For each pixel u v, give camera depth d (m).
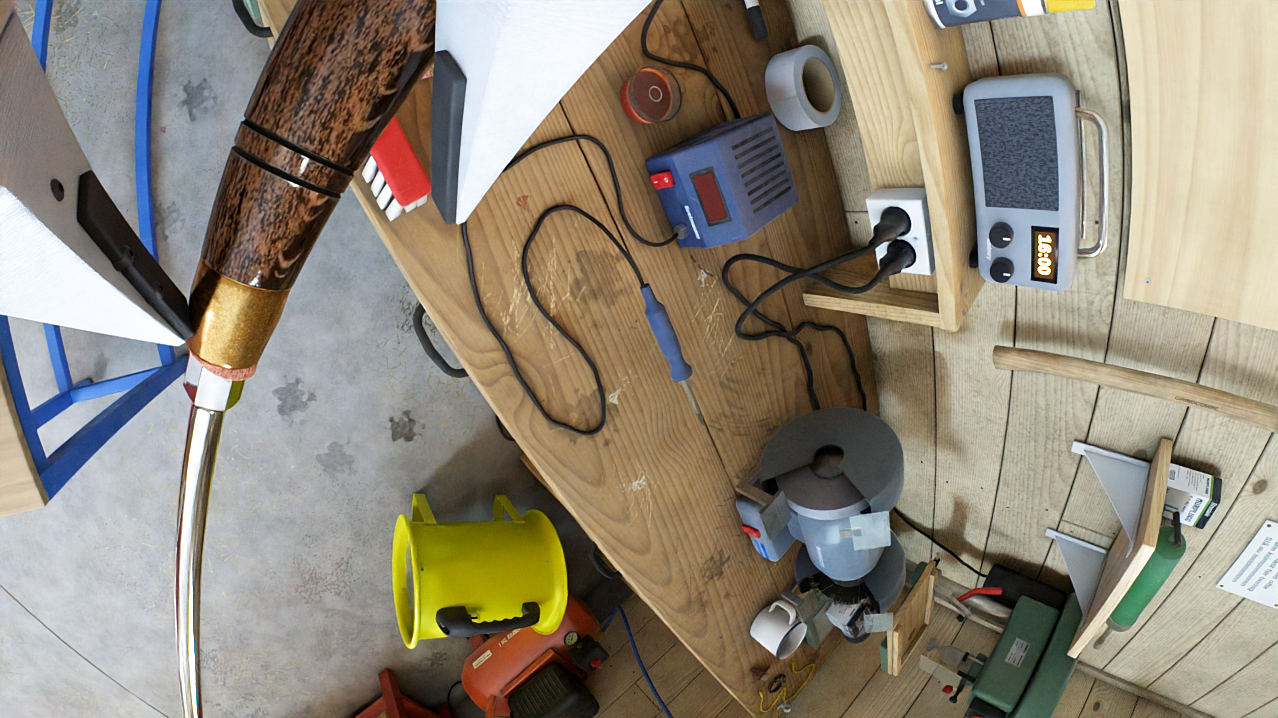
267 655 1.001
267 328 0.062
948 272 0.466
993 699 0.622
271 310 0.061
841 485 0.540
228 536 0.919
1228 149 0.225
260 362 0.931
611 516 0.548
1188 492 0.394
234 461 0.917
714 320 0.582
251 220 0.051
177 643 0.066
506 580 1.074
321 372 1.034
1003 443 0.723
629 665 1.405
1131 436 0.500
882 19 0.379
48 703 0.466
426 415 1.233
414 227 0.353
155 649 0.761
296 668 1.063
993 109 0.363
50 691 0.481
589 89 0.417
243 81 0.749
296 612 1.058
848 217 0.720
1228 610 0.402
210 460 0.064
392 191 0.286
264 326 0.061
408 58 0.055
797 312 0.684
